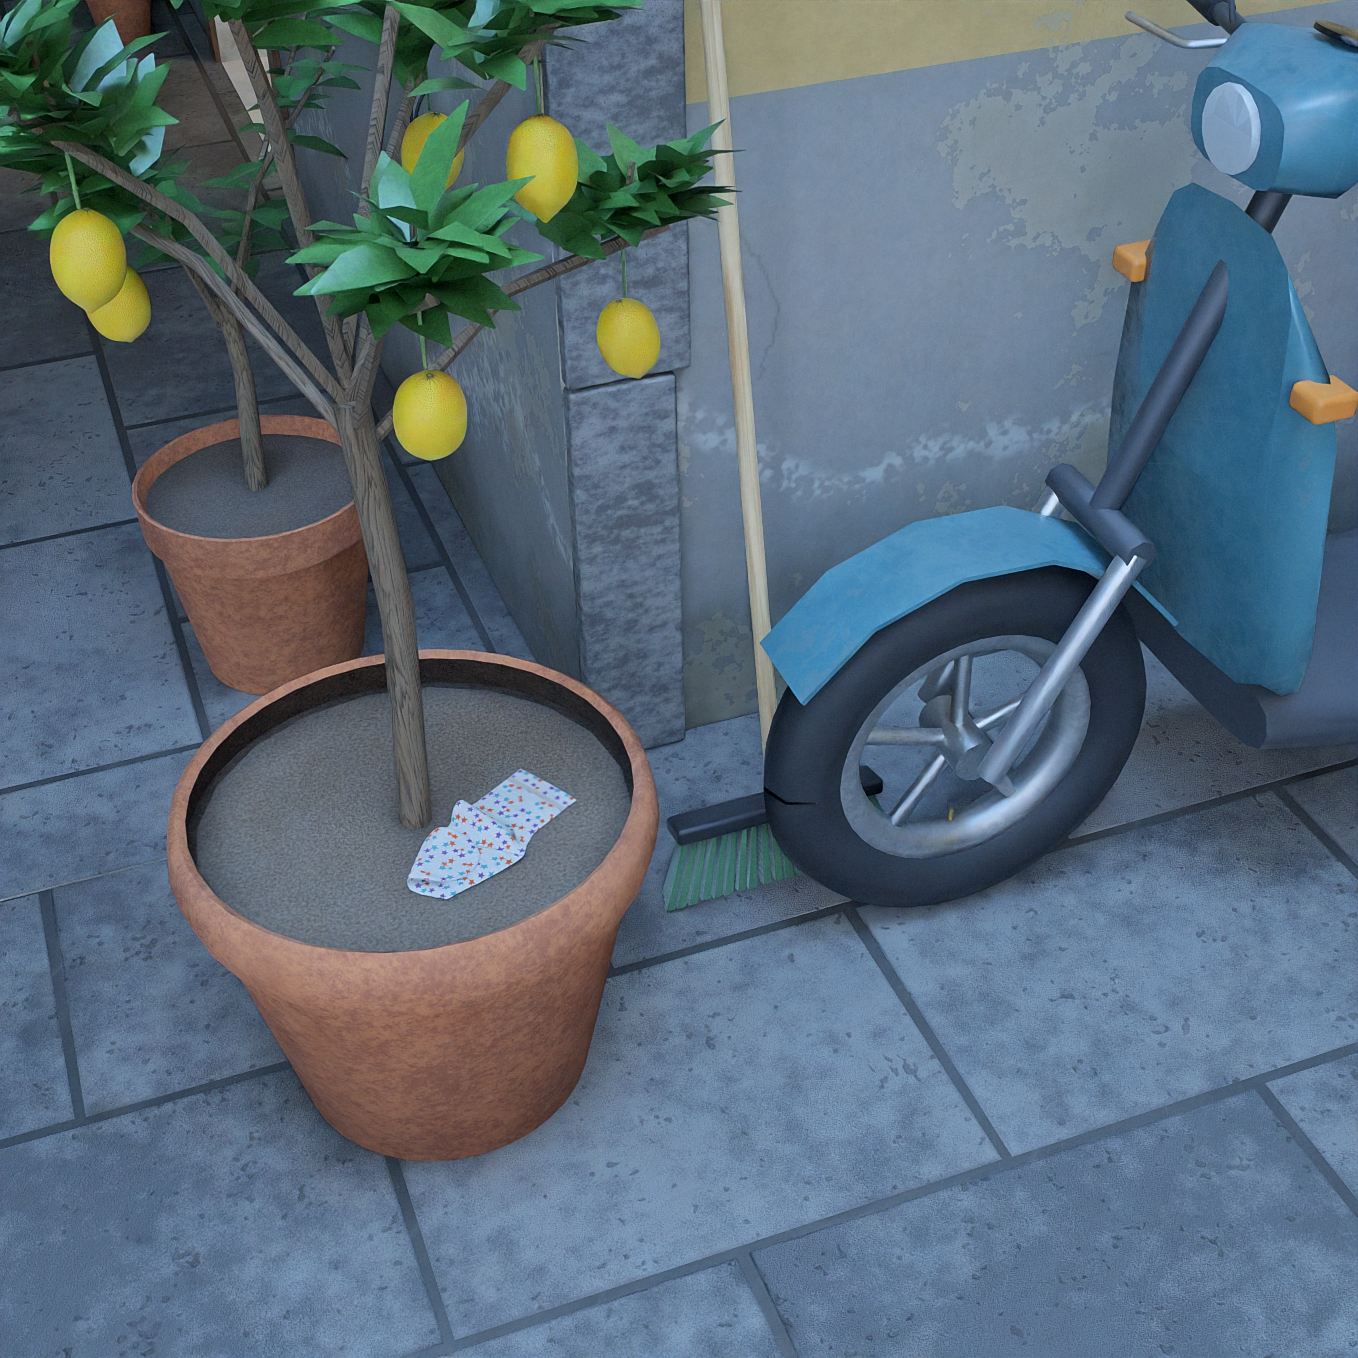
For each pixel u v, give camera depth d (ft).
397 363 11.229
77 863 8.299
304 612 8.872
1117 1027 7.445
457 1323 6.459
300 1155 7.033
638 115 7.020
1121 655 7.411
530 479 8.583
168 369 11.835
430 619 9.689
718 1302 6.508
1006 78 7.587
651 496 8.009
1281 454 6.638
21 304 12.583
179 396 11.563
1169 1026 7.444
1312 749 8.744
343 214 11.846
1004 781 7.764
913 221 7.812
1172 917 7.915
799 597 8.740
